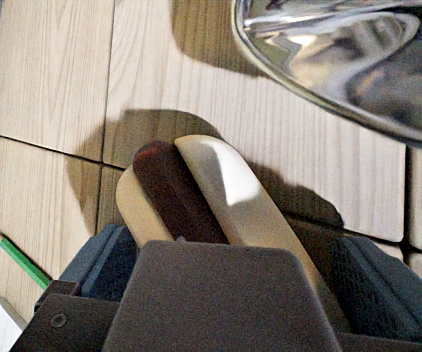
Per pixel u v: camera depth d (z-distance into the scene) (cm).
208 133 15.7
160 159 12.0
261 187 11.5
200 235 11.4
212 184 10.7
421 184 10.9
